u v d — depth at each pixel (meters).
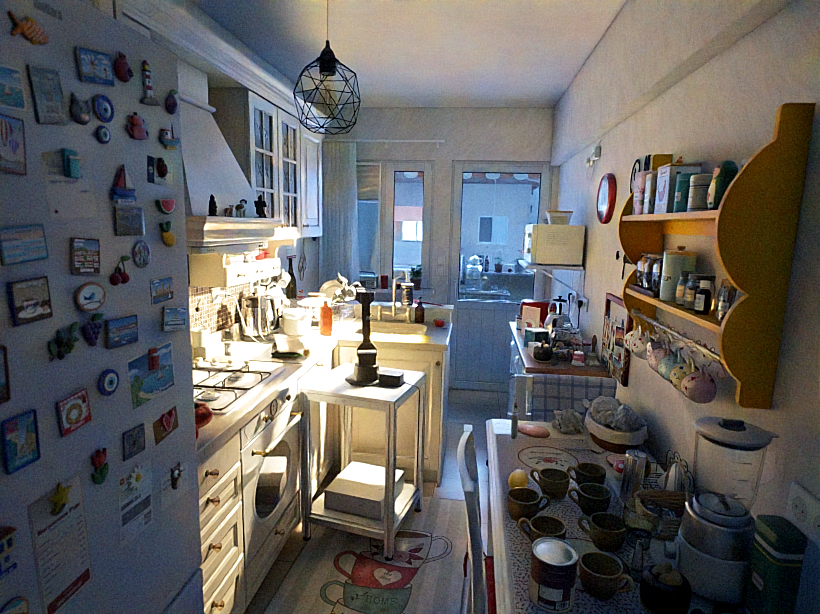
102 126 0.865
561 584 1.088
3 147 0.688
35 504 0.770
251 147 2.395
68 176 0.799
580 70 3.321
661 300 1.656
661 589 1.074
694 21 1.558
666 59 1.781
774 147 1.122
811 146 1.109
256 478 1.988
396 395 2.344
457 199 4.650
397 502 2.634
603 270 2.827
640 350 1.836
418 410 2.498
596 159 3.074
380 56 3.181
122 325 0.936
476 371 4.914
